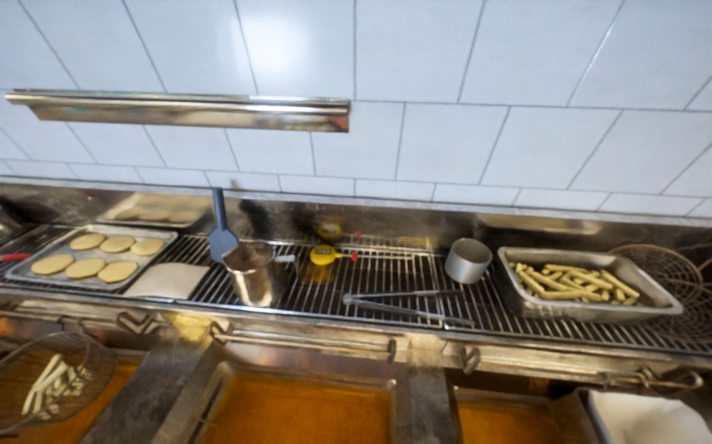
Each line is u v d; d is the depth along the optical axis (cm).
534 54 41.7
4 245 75.7
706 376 59.7
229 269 51.9
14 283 67.0
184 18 43.3
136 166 66.6
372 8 39.9
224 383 69.9
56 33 46.9
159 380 59.6
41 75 52.6
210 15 42.6
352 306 62.3
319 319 57.5
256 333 68.3
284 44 44.4
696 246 58.1
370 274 70.9
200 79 49.9
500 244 69.9
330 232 73.6
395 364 63.7
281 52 45.3
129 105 52.2
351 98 49.4
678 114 45.5
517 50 41.6
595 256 61.8
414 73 45.4
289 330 66.1
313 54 45.0
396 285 67.8
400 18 40.4
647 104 45.0
